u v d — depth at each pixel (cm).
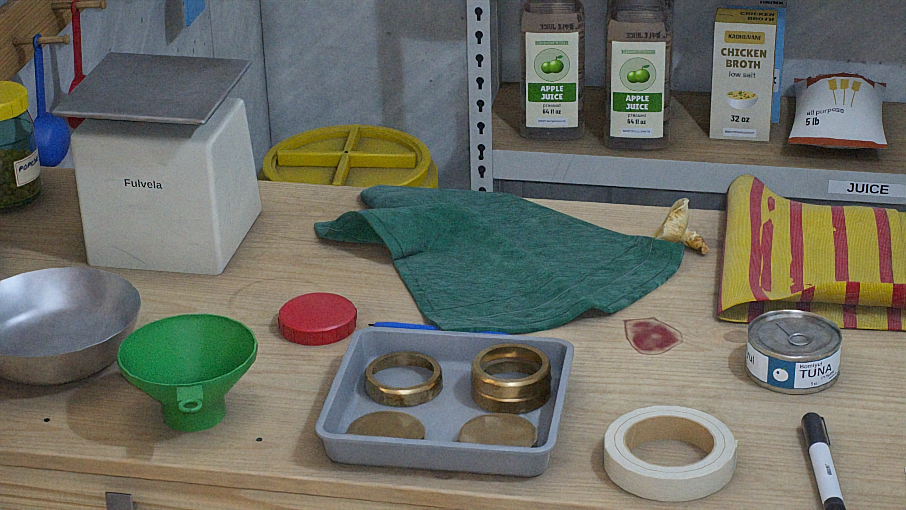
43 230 198.7
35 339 177.6
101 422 164.9
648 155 288.9
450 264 188.6
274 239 195.5
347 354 167.4
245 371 160.0
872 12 299.4
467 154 326.2
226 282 187.3
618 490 153.6
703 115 302.0
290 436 162.1
